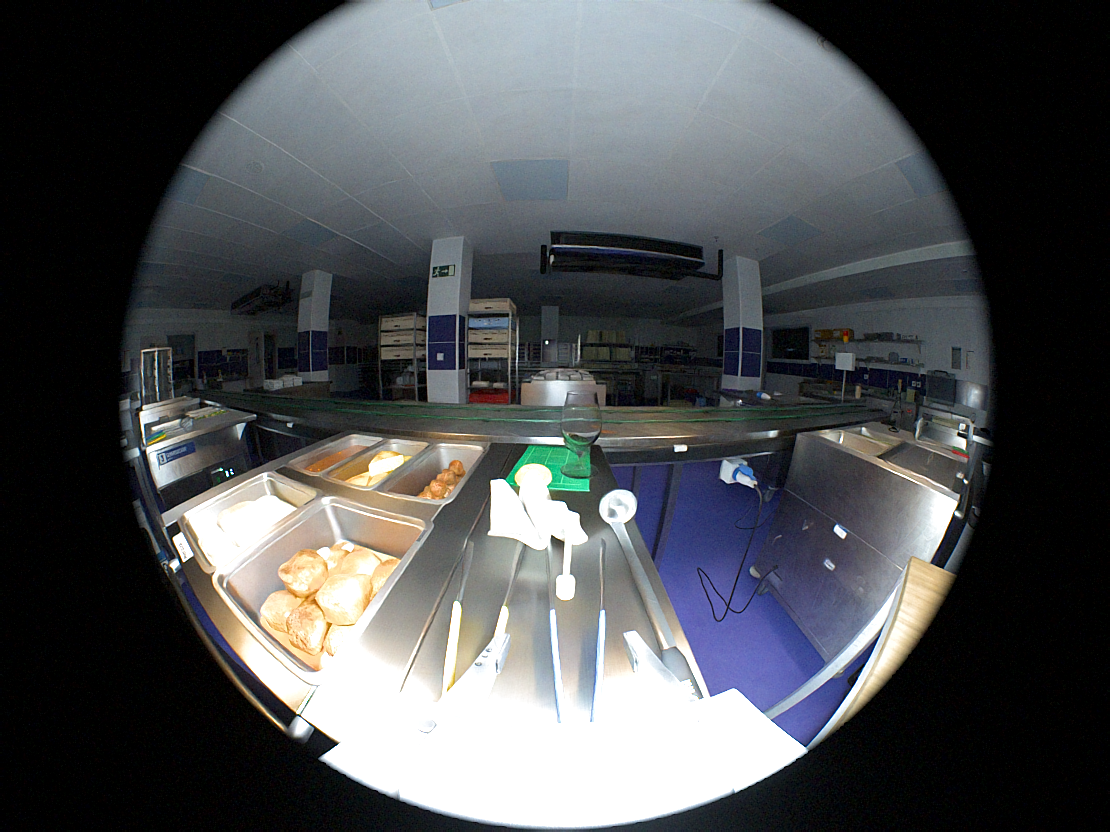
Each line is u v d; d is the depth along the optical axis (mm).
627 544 318
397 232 2305
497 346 3050
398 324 2684
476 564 276
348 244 2268
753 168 1086
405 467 531
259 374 3727
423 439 749
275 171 641
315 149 704
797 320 4182
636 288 5012
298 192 1019
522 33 374
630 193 1816
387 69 390
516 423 995
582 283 4887
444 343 2844
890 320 1731
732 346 3012
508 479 522
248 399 1079
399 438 737
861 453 460
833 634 246
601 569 249
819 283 2382
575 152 1342
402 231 2308
